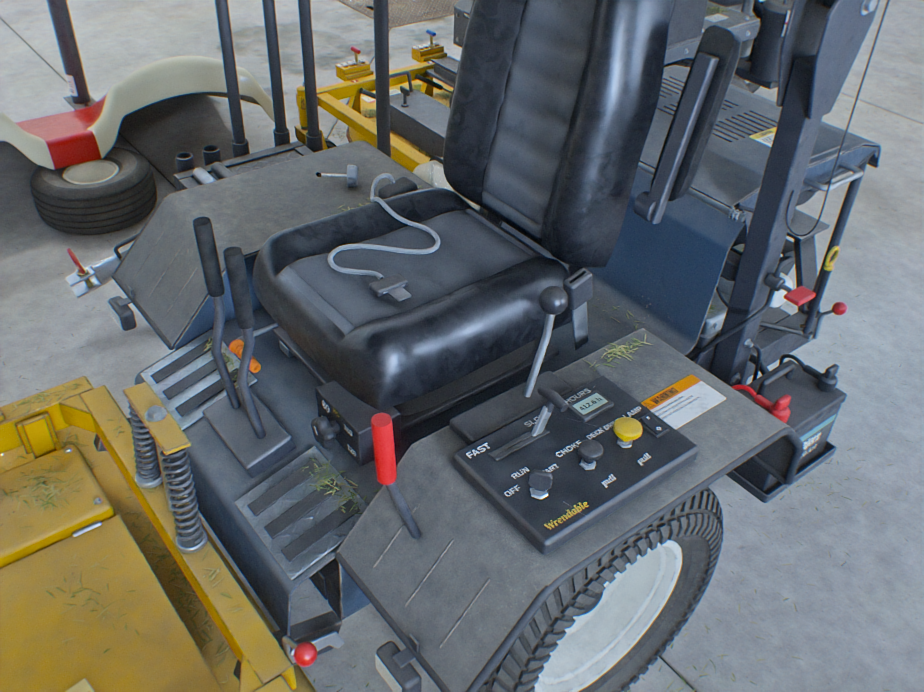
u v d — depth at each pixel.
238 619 1.310
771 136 1.787
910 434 2.235
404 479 1.276
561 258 1.514
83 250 2.781
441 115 3.027
